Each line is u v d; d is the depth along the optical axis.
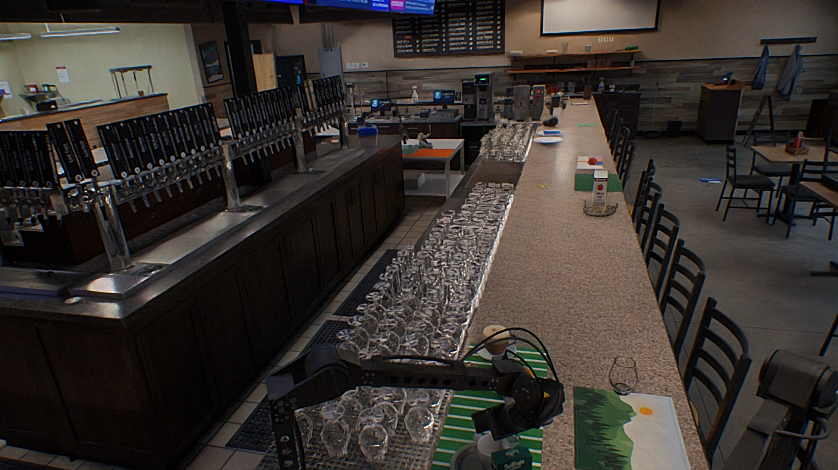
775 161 5.598
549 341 2.010
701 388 3.377
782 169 6.349
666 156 9.199
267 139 4.116
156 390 2.713
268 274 3.722
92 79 10.352
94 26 9.911
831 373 0.780
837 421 3.045
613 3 10.219
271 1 2.858
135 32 9.745
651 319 2.122
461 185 4.572
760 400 3.244
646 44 10.372
